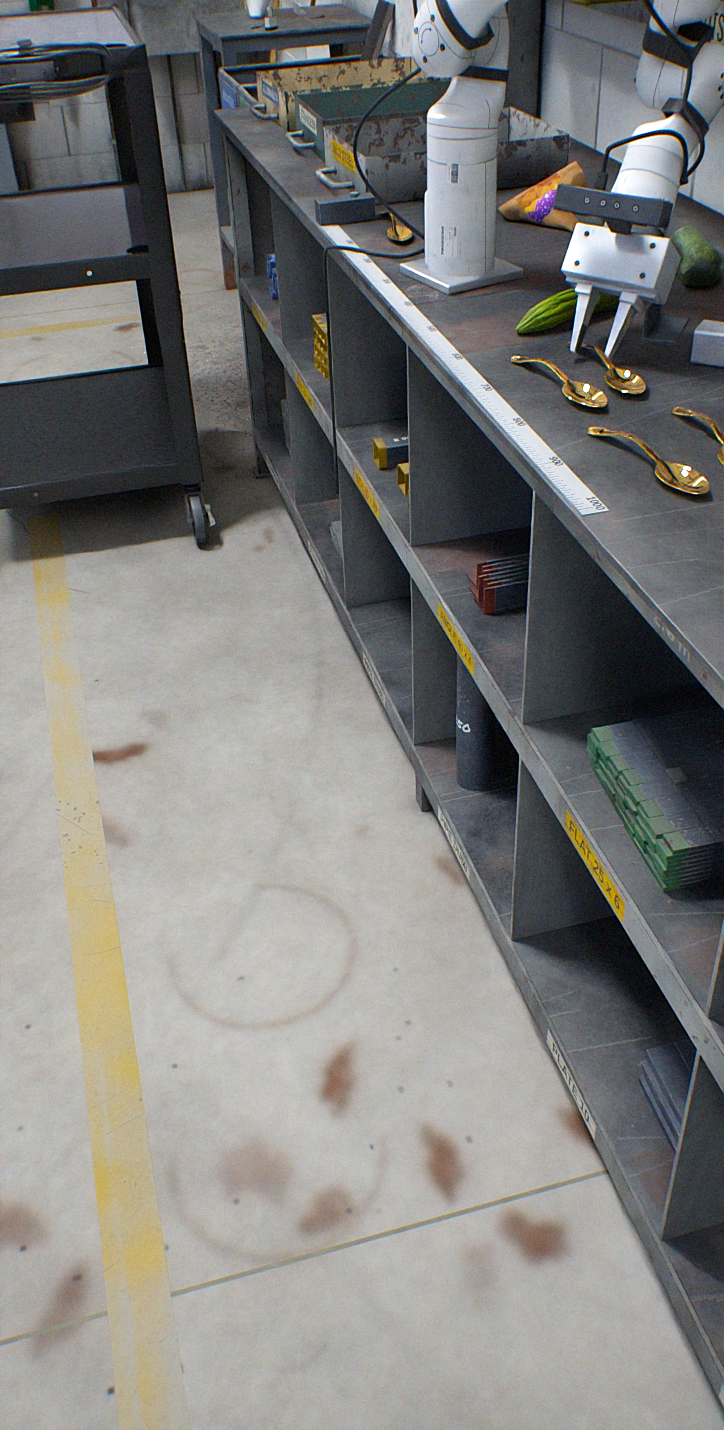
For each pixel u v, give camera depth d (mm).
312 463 2672
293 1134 1590
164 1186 1537
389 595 2379
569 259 1366
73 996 1792
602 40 2319
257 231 2816
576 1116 1594
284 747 2246
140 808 2125
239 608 2645
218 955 1844
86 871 2003
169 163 5490
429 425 1680
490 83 1509
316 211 1889
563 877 1614
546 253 1728
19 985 1813
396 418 2162
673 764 1275
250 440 3348
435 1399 1319
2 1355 1376
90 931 1895
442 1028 1718
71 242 2616
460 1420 1301
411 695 2126
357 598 2363
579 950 1642
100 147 5377
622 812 1282
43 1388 1345
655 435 1226
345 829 2060
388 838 2037
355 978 1797
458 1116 1602
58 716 2353
